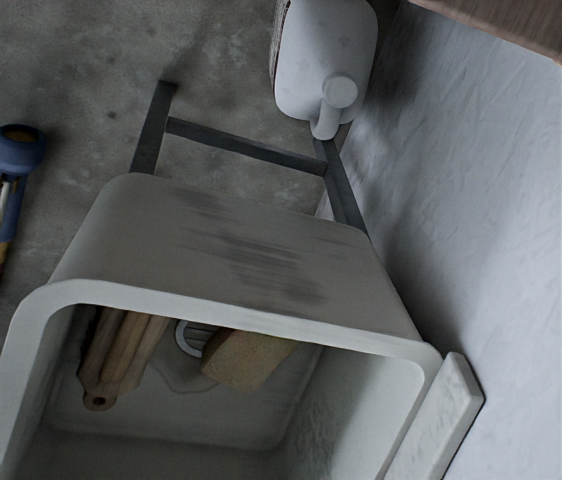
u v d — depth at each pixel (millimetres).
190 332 758
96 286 467
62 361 734
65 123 998
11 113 976
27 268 1082
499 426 502
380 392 644
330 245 685
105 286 469
